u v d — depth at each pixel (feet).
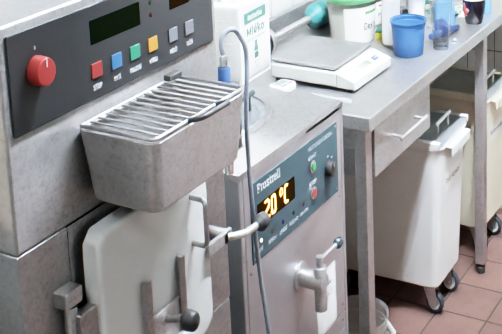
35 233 5.424
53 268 5.565
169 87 6.169
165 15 6.281
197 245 6.419
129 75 6.012
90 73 5.706
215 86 6.180
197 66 6.642
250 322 7.937
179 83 6.386
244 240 7.775
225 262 7.102
